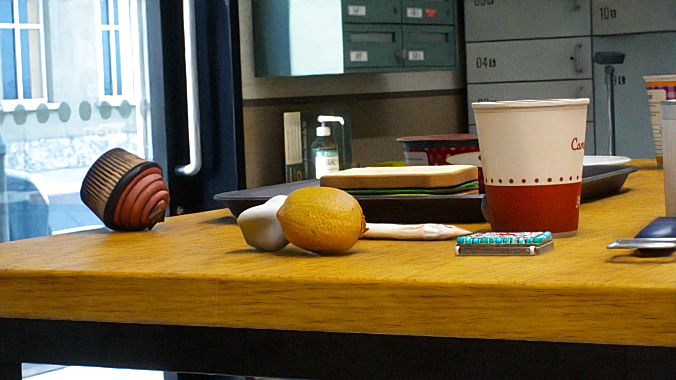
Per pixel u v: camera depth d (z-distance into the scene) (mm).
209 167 4419
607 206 1368
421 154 1498
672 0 4970
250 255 1086
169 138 4368
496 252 1024
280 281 961
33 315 1055
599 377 927
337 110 4599
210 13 4381
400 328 925
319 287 948
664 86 1848
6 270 1064
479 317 900
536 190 1106
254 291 970
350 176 1345
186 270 1010
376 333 935
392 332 928
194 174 4375
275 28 4412
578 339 873
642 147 5192
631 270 918
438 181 1321
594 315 867
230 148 4382
